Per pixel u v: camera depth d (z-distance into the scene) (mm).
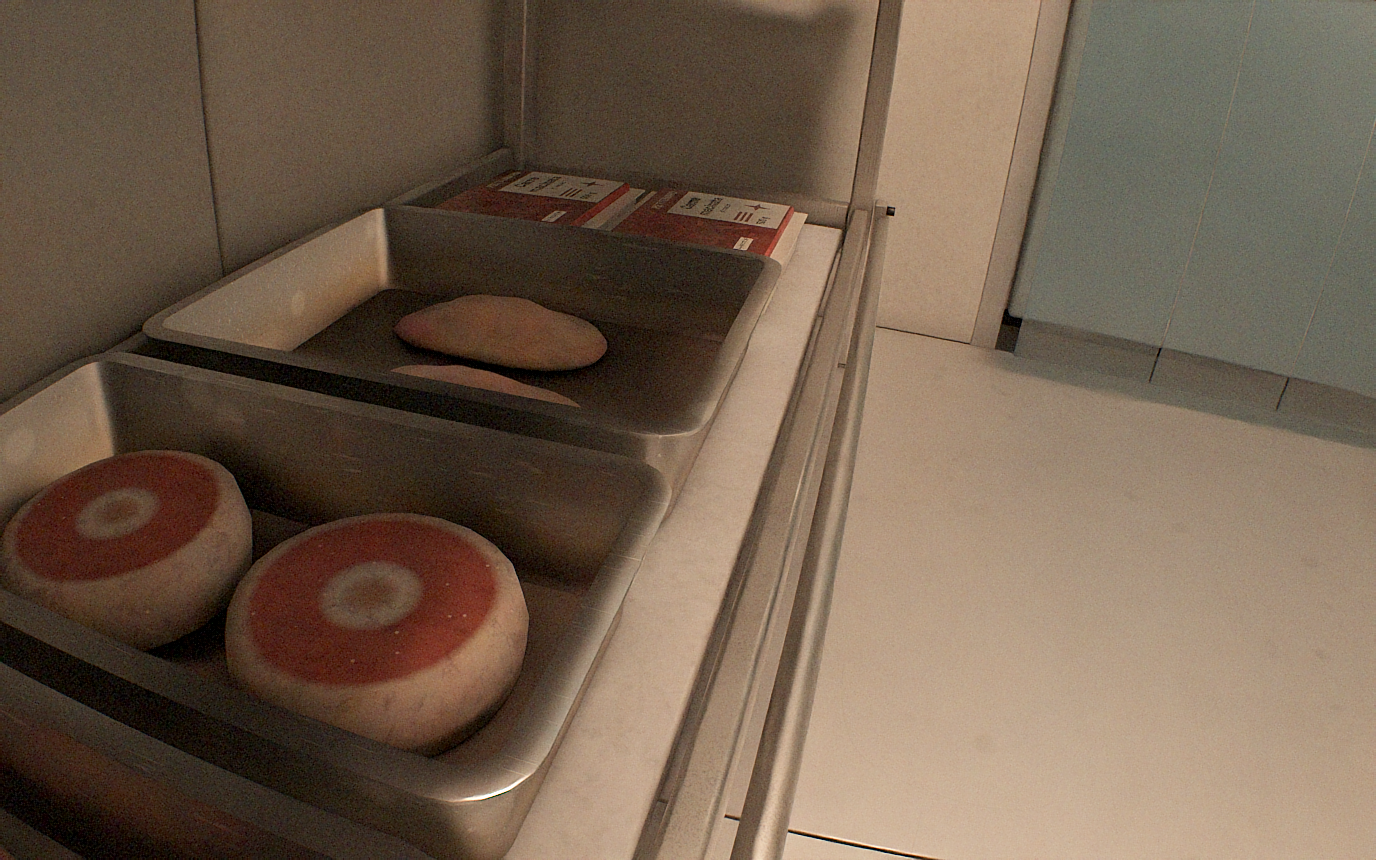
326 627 289
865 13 909
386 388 410
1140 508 766
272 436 385
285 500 399
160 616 305
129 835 219
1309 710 541
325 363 407
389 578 315
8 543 304
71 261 436
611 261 610
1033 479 797
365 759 215
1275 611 640
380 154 740
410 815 240
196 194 528
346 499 388
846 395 519
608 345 592
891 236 1029
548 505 361
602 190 782
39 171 398
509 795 241
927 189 989
